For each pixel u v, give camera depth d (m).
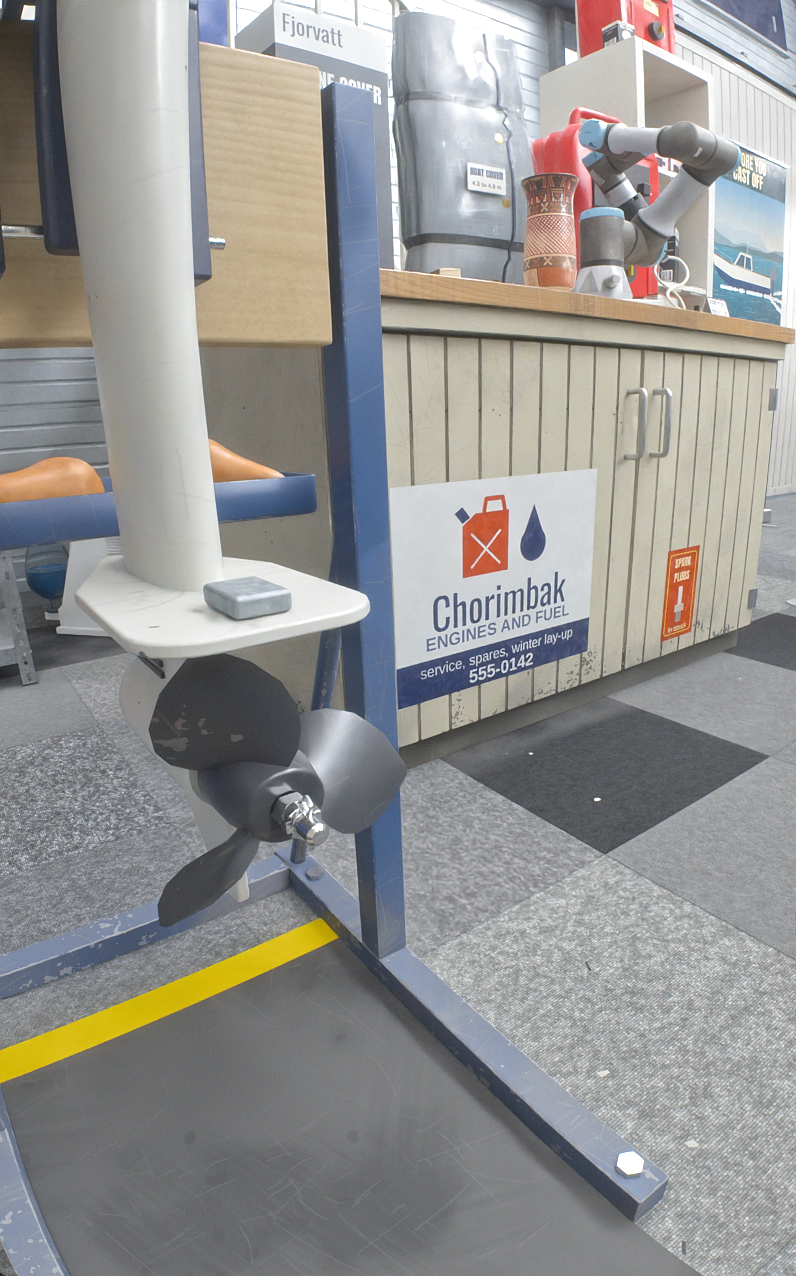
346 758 0.380
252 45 1.190
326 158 0.541
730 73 3.809
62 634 2.250
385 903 0.776
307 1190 0.554
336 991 0.792
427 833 1.111
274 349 1.095
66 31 0.297
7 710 1.641
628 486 1.438
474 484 1.193
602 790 1.220
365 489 0.626
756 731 1.418
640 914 0.906
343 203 0.545
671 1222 0.507
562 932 0.881
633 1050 0.695
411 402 1.082
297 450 1.105
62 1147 0.585
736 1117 0.604
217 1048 0.711
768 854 1.014
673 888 0.954
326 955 0.850
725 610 1.797
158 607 0.327
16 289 0.431
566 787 1.235
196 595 0.348
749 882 0.954
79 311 0.457
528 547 1.308
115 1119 0.620
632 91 1.836
